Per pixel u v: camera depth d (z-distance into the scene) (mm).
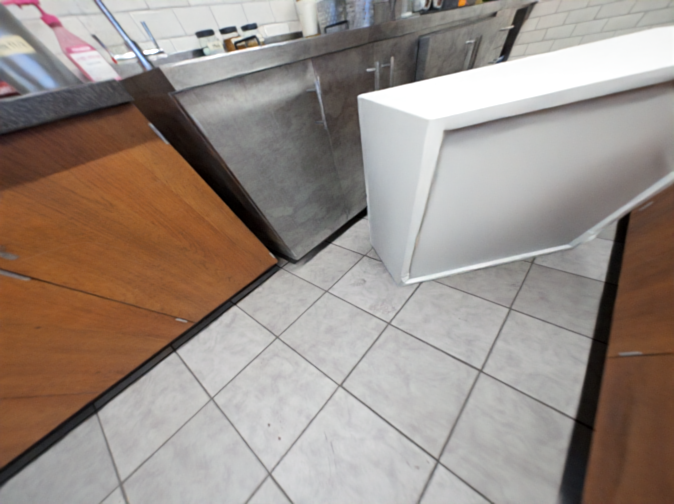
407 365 688
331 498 512
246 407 677
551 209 618
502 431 546
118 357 668
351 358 731
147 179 493
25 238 406
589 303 733
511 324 725
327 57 581
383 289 907
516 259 882
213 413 680
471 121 322
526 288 807
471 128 348
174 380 775
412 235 569
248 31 912
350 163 896
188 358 828
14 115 321
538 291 791
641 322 518
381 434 580
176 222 586
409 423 587
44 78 356
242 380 737
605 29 1382
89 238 472
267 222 756
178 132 527
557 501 458
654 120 406
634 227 781
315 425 617
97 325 576
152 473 600
